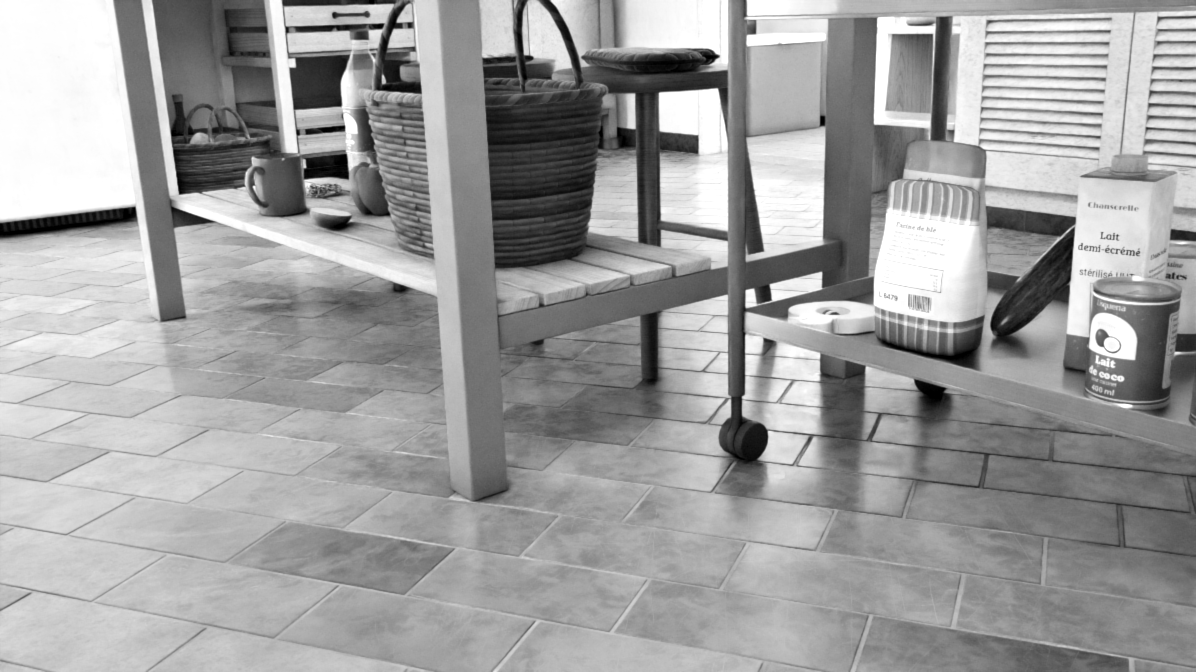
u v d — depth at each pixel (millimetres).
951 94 3389
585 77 1696
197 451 1508
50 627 1084
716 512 1277
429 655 1013
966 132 2754
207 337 2044
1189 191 2372
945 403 1595
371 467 1435
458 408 1306
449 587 1130
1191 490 1297
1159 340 1047
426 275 1449
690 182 3626
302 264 2616
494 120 1390
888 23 5147
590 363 1824
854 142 1613
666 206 3212
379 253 1590
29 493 1393
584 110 1445
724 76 1710
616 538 1222
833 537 1209
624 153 4387
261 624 1075
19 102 2976
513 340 1325
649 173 1690
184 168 3441
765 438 1419
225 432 1574
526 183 1430
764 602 1083
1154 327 1043
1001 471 1363
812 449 1446
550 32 4247
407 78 2115
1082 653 986
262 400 1700
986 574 1123
